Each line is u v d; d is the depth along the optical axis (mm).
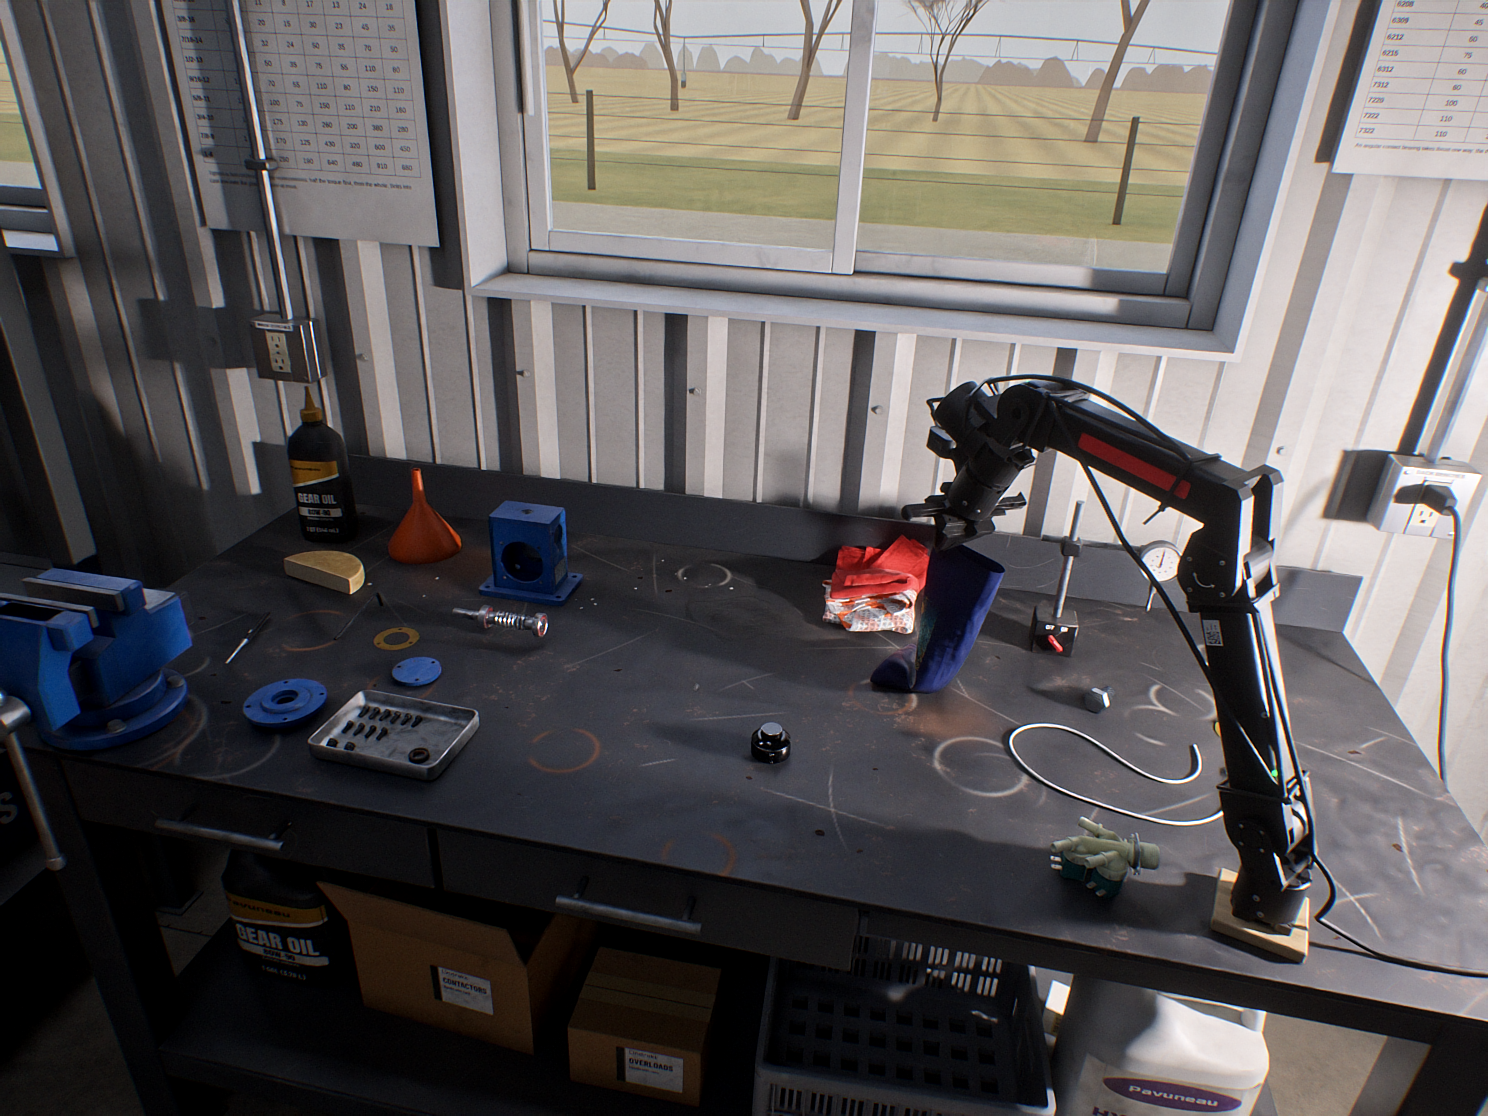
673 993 1474
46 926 1997
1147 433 961
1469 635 1557
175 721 1231
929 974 1670
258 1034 1520
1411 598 1551
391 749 1191
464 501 1789
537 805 1118
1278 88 1383
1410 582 1540
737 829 1096
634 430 1705
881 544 1652
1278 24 1361
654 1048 1402
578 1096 1449
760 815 1118
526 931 1713
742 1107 1444
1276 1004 1003
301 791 1124
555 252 1730
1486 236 1318
